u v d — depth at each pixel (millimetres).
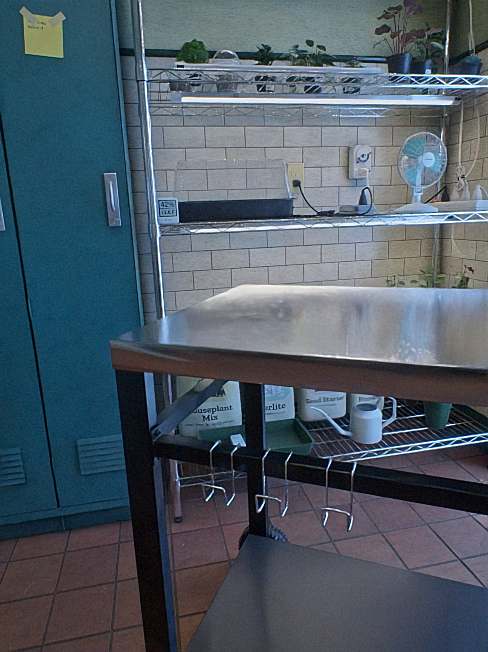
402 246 1965
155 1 1575
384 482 529
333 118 1784
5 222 1218
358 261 1937
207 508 1558
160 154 1683
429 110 1857
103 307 1319
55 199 1231
